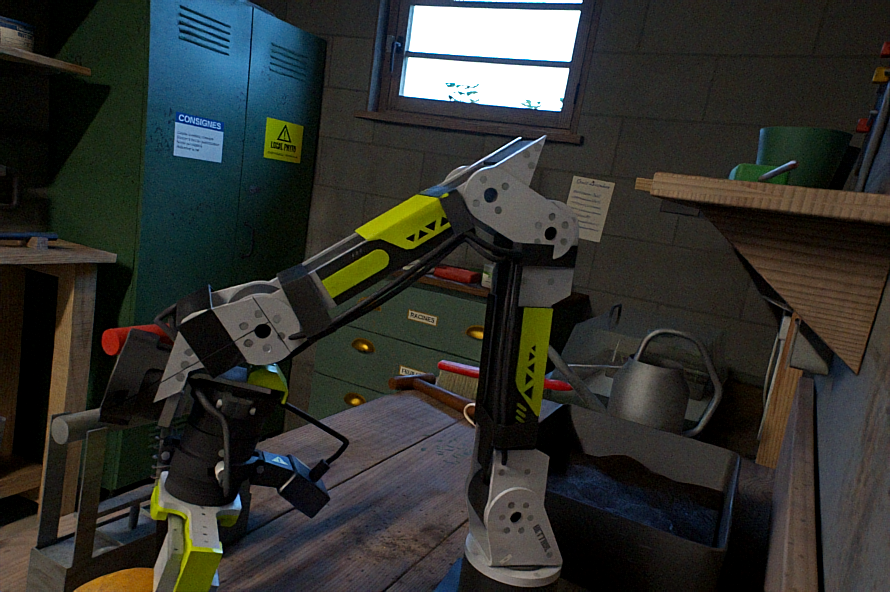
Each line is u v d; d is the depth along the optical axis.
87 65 2.290
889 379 0.450
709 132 2.229
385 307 2.348
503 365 0.594
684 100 2.255
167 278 2.396
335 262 0.528
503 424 0.592
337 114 2.869
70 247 2.188
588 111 2.395
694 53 2.232
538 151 0.559
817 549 0.624
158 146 2.259
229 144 2.507
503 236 0.604
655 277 2.340
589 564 0.771
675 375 1.235
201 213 2.462
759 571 0.898
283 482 0.578
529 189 0.559
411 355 2.317
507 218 0.559
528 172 0.560
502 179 0.551
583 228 2.434
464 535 0.850
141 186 2.243
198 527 0.513
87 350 2.237
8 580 0.667
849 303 0.615
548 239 0.582
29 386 2.543
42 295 2.504
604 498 0.947
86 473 0.598
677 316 2.319
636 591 0.752
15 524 2.292
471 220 0.555
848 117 2.067
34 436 2.588
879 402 0.466
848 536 0.464
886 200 0.547
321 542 0.787
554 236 0.580
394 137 2.756
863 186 1.383
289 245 2.902
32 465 2.383
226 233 2.582
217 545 0.498
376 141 2.796
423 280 2.256
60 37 2.329
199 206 2.448
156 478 0.687
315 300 0.528
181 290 2.459
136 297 2.308
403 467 1.018
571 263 0.589
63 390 2.213
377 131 2.789
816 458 0.851
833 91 2.079
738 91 2.185
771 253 0.638
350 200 2.880
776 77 2.138
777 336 2.130
